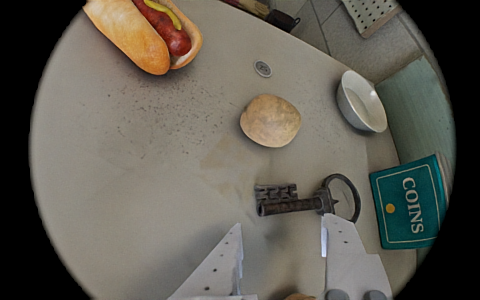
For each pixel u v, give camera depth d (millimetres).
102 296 89
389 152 295
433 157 171
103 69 137
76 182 105
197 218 131
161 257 112
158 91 152
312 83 259
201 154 149
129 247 106
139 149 130
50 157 102
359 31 409
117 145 124
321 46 566
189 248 121
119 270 99
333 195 198
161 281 107
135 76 147
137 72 149
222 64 195
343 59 477
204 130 158
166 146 139
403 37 326
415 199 181
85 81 128
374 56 391
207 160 149
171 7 134
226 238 96
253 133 152
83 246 95
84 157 112
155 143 136
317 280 153
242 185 155
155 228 117
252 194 156
